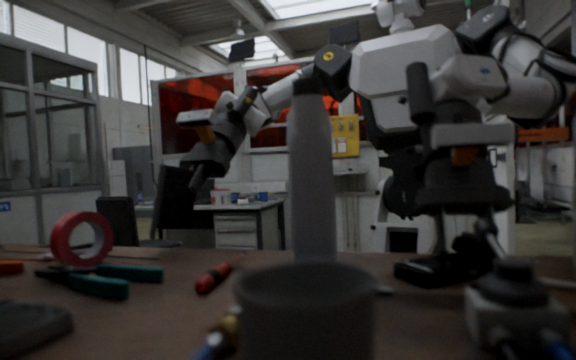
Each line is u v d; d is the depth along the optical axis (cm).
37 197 426.0
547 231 502.0
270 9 1098.3
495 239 33.8
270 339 15.0
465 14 1179.7
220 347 27.5
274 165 394.7
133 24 1030.4
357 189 368.9
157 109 433.0
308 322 14.5
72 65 481.3
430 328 31.4
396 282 44.2
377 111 96.4
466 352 14.4
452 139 44.3
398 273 45.2
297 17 1129.2
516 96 59.1
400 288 42.0
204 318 36.1
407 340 29.5
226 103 86.7
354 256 57.9
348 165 369.0
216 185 408.8
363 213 369.1
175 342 31.2
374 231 98.6
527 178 855.4
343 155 365.5
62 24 812.6
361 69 96.8
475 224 37.6
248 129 88.7
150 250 70.2
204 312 37.7
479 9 1142.7
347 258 56.9
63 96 464.7
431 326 31.8
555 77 62.4
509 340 24.6
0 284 51.3
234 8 1068.5
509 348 23.9
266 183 390.7
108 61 942.0
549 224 552.8
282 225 379.2
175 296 43.0
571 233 480.8
